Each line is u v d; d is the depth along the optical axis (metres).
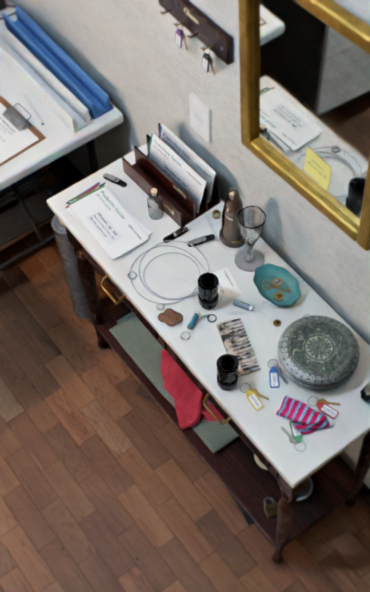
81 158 3.295
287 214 2.168
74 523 2.743
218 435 2.679
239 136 2.154
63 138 2.594
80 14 2.561
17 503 2.783
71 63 2.675
